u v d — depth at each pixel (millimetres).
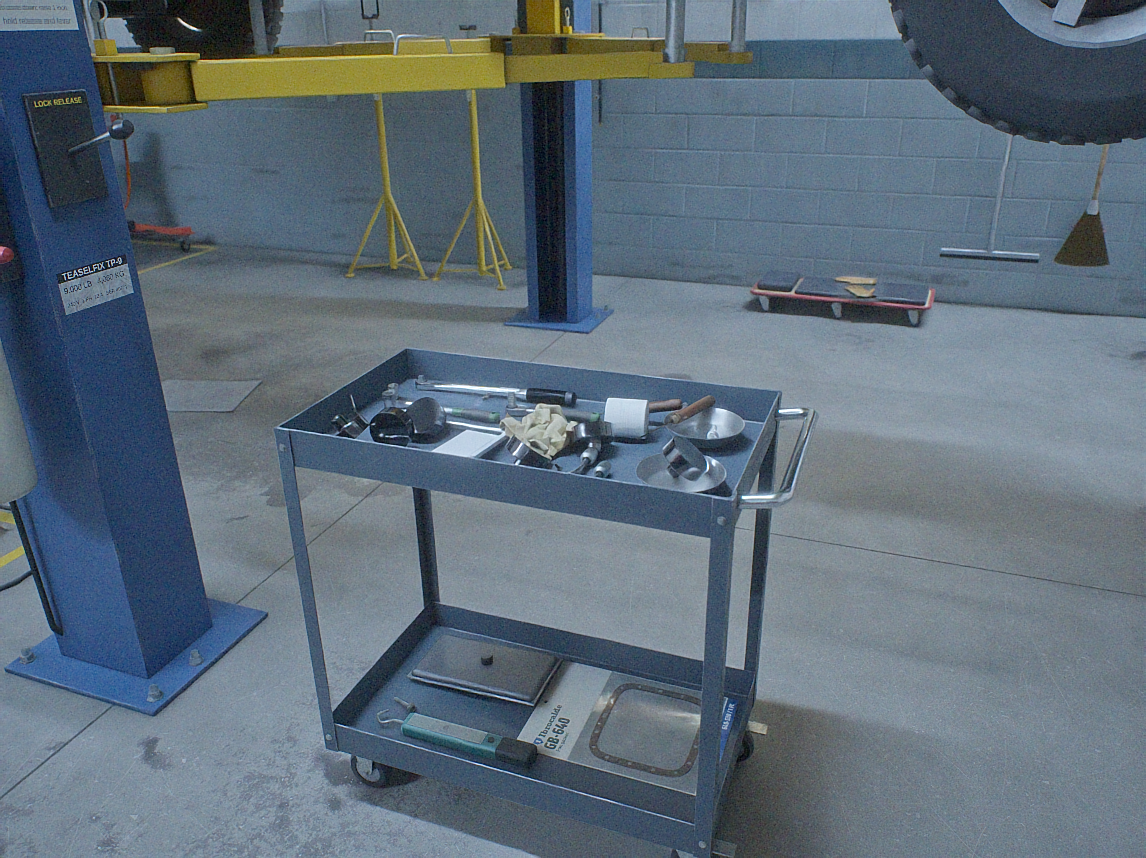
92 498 2122
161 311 5422
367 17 5522
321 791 1996
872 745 2096
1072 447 3519
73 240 1948
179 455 3584
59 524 2206
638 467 1533
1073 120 1756
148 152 6977
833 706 2217
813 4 4978
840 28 4976
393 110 6114
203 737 2155
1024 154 4895
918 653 2396
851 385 4150
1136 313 4998
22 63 1787
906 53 4910
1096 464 3383
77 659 2405
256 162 6662
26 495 2208
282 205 6727
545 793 1743
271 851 1853
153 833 1900
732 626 2515
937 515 3056
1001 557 2813
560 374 1901
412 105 6050
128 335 2119
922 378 4215
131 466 2179
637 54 2399
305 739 2143
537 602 2635
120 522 2170
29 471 1993
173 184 7011
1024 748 2079
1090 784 1979
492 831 1890
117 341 2092
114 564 2189
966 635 2462
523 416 1832
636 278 5940
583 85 4617
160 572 2314
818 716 2186
